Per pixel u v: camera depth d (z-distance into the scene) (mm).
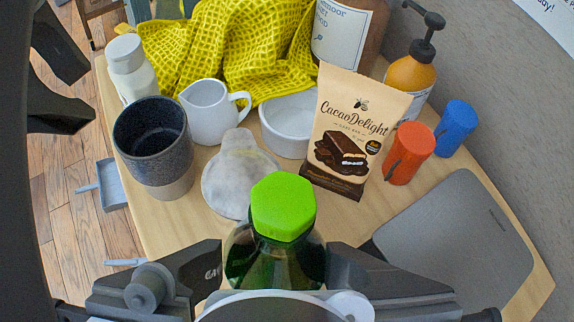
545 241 371
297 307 81
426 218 356
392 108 259
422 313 107
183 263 148
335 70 258
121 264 1130
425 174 422
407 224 351
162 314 103
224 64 428
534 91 321
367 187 406
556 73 279
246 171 304
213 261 171
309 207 133
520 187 395
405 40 498
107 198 1331
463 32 387
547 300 382
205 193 298
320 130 308
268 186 137
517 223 392
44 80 1691
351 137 297
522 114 352
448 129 394
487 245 342
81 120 217
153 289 100
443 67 452
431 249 337
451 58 429
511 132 381
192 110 368
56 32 194
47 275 1121
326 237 371
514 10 296
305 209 133
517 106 356
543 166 345
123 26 465
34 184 1329
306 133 434
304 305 83
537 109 326
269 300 84
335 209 389
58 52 207
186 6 1042
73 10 2111
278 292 89
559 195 330
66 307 103
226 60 426
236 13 363
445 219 357
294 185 138
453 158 439
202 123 375
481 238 346
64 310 100
